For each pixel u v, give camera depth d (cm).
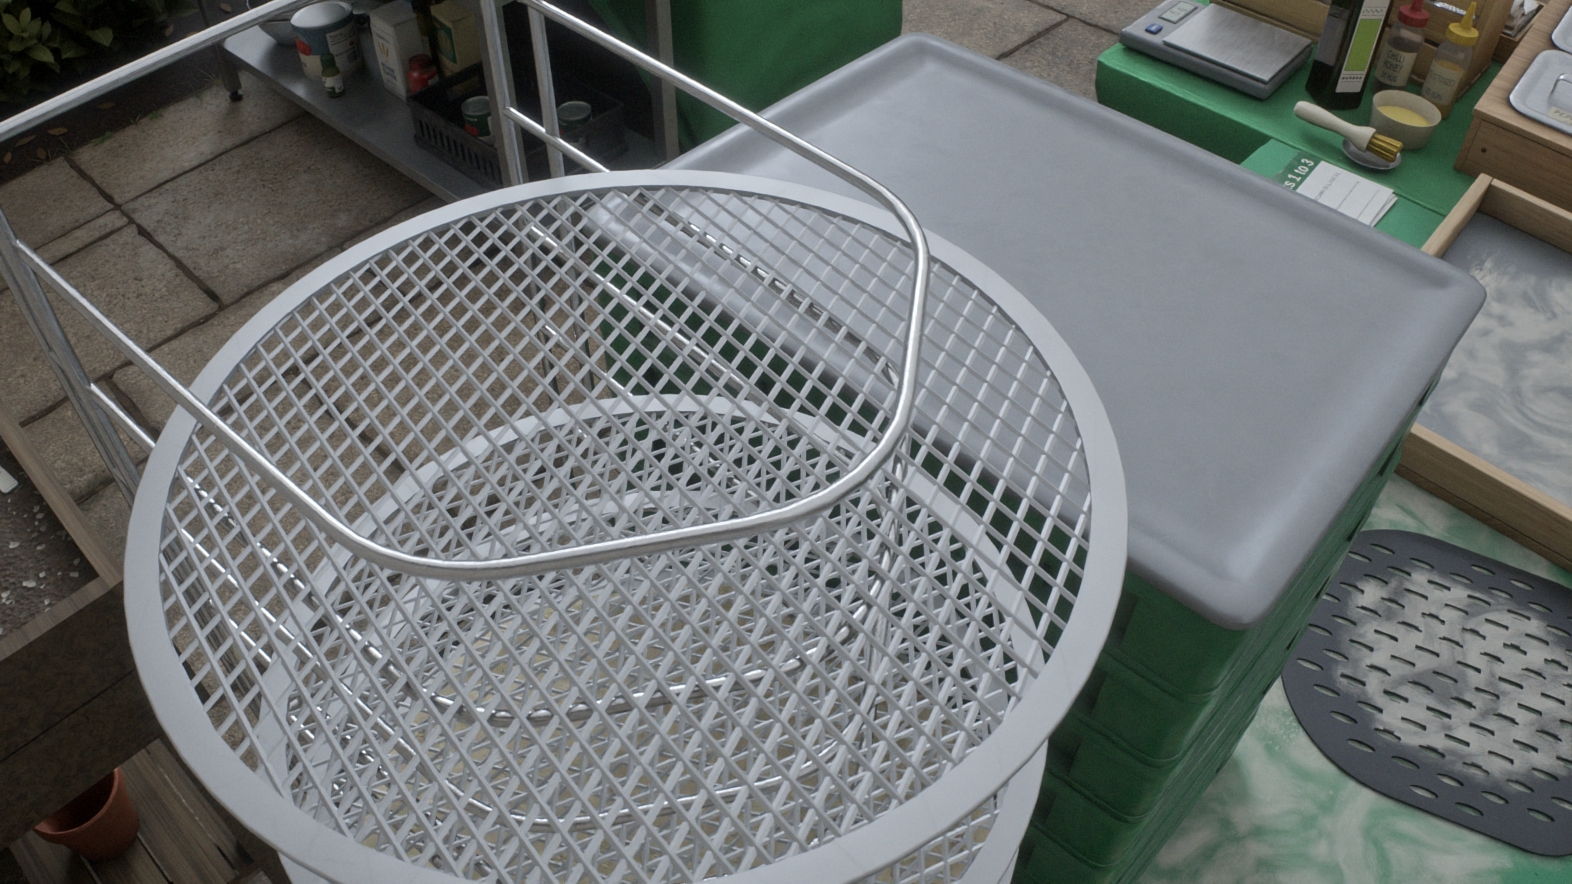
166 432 36.6
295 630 46.4
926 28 337.3
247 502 214.3
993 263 62.5
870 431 36.6
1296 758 95.3
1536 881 86.5
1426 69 170.7
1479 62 170.5
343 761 28.7
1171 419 54.4
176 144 301.9
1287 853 89.4
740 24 246.2
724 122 262.1
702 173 46.1
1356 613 104.9
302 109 311.8
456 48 265.8
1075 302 60.2
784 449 36.1
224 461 221.5
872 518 62.2
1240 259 62.8
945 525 34.0
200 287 258.6
